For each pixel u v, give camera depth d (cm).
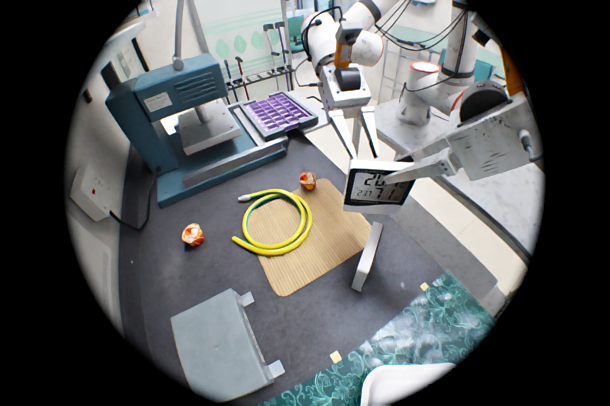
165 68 55.2
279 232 49.7
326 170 63.4
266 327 36.4
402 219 114.2
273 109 79.9
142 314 37.8
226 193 60.2
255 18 174.7
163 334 35.6
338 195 56.0
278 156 68.1
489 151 18.5
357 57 46.9
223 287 42.0
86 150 44.2
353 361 31.4
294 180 61.6
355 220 50.3
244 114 82.0
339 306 38.0
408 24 188.3
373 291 39.2
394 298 37.9
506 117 15.9
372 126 37.0
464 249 98.2
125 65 93.4
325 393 28.4
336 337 34.4
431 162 23.1
